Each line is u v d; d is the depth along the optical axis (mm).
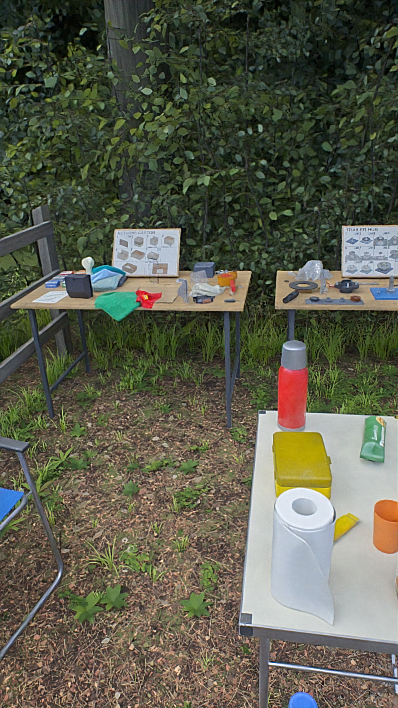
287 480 1207
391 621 926
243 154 3511
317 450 1300
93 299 2686
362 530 1138
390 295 2477
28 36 6600
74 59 3766
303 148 3593
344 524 1130
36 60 6553
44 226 3280
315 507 923
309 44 5317
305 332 3488
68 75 3670
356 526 1151
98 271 2909
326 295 2562
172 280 2965
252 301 3861
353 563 1054
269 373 3330
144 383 3309
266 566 1057
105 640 1645
